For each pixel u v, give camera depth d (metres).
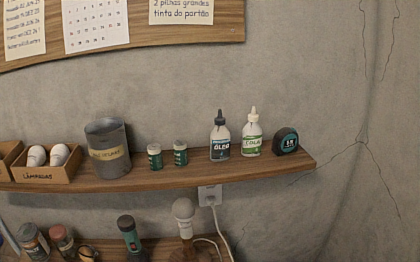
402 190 0.563
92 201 0.692
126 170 0.549
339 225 0.914
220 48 0.579
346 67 0.657
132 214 0.736
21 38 0.449
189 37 0.541
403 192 0.557
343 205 0.897
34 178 0.476
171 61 0.572
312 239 0.982
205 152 0.644
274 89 0.646
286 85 0.647
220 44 0.575
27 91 0.522
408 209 0.524
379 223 0.657
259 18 0.563
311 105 0.687
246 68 0.610
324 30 0.599
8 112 0.528
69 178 0.500
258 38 0.583
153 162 0.553
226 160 0.605
